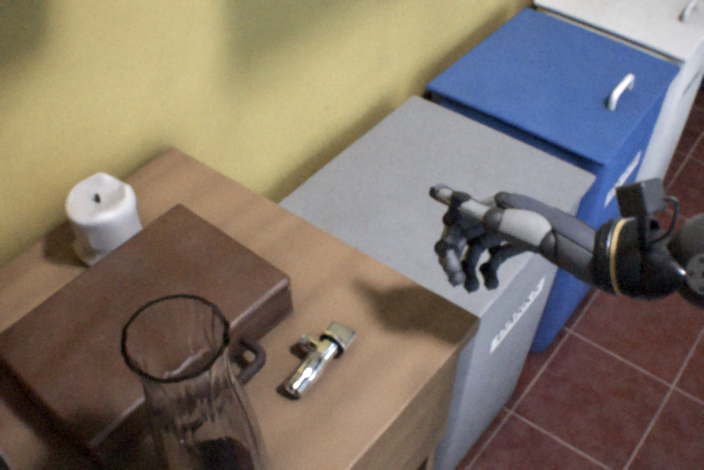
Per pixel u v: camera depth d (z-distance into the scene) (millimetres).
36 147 756
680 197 1938
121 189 747
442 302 732
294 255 778
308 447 625
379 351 693
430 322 716
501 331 1122
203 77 915
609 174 1246
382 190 1121
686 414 1480
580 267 570
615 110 1257
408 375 675
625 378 1550
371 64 1209
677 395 1514
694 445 1428
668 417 1478
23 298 741
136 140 872
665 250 531
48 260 777
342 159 1171
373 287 747
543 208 597
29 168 760
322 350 668
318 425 640
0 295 743
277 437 632
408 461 774
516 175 1141
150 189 852
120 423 590
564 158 1212
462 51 1450
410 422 710
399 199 1107
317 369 659
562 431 1468
